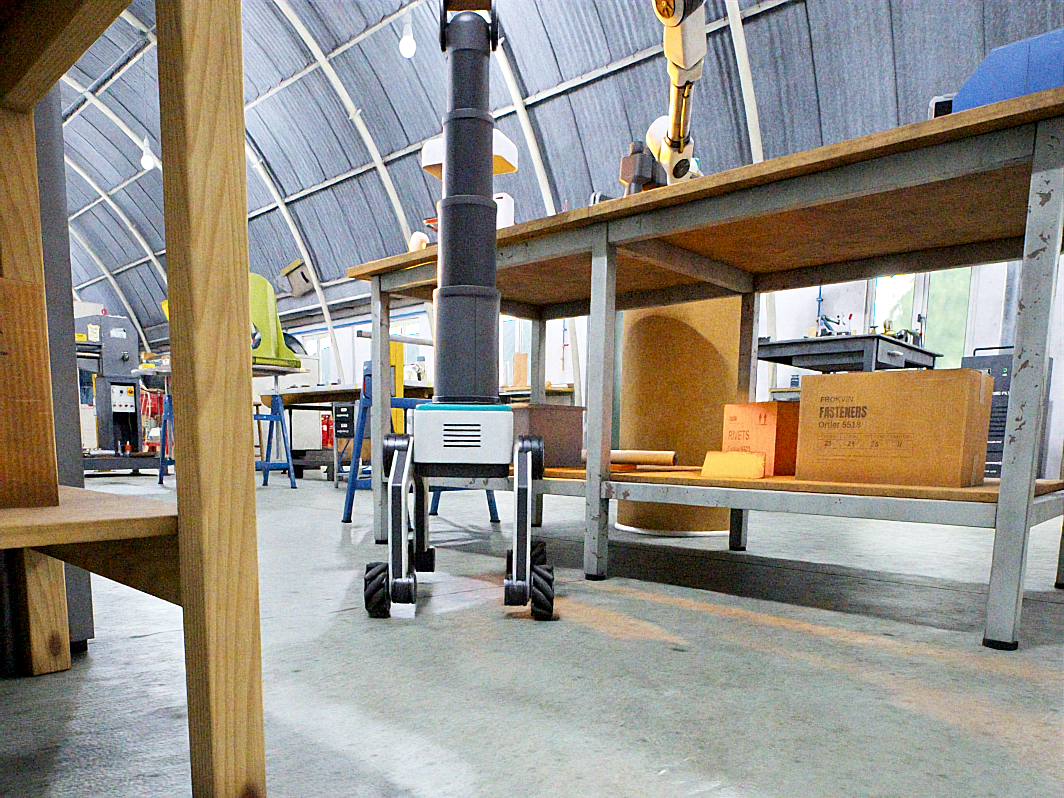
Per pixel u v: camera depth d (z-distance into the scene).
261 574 2.187
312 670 1.288
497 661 1.354
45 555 1.224
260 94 10.102
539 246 2.177
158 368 5.852
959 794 0.851
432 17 7.918
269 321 6.176
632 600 1.886
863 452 1.762
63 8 0.889
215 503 0.735
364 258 11.086
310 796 0.834
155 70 10.625
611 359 2.079
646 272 2.620
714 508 3.173
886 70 5.939
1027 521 1.418
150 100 11.261
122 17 9.845
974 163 1.421
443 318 1.752
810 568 2.399
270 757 0.934
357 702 1.134
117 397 7.591
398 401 3.328
